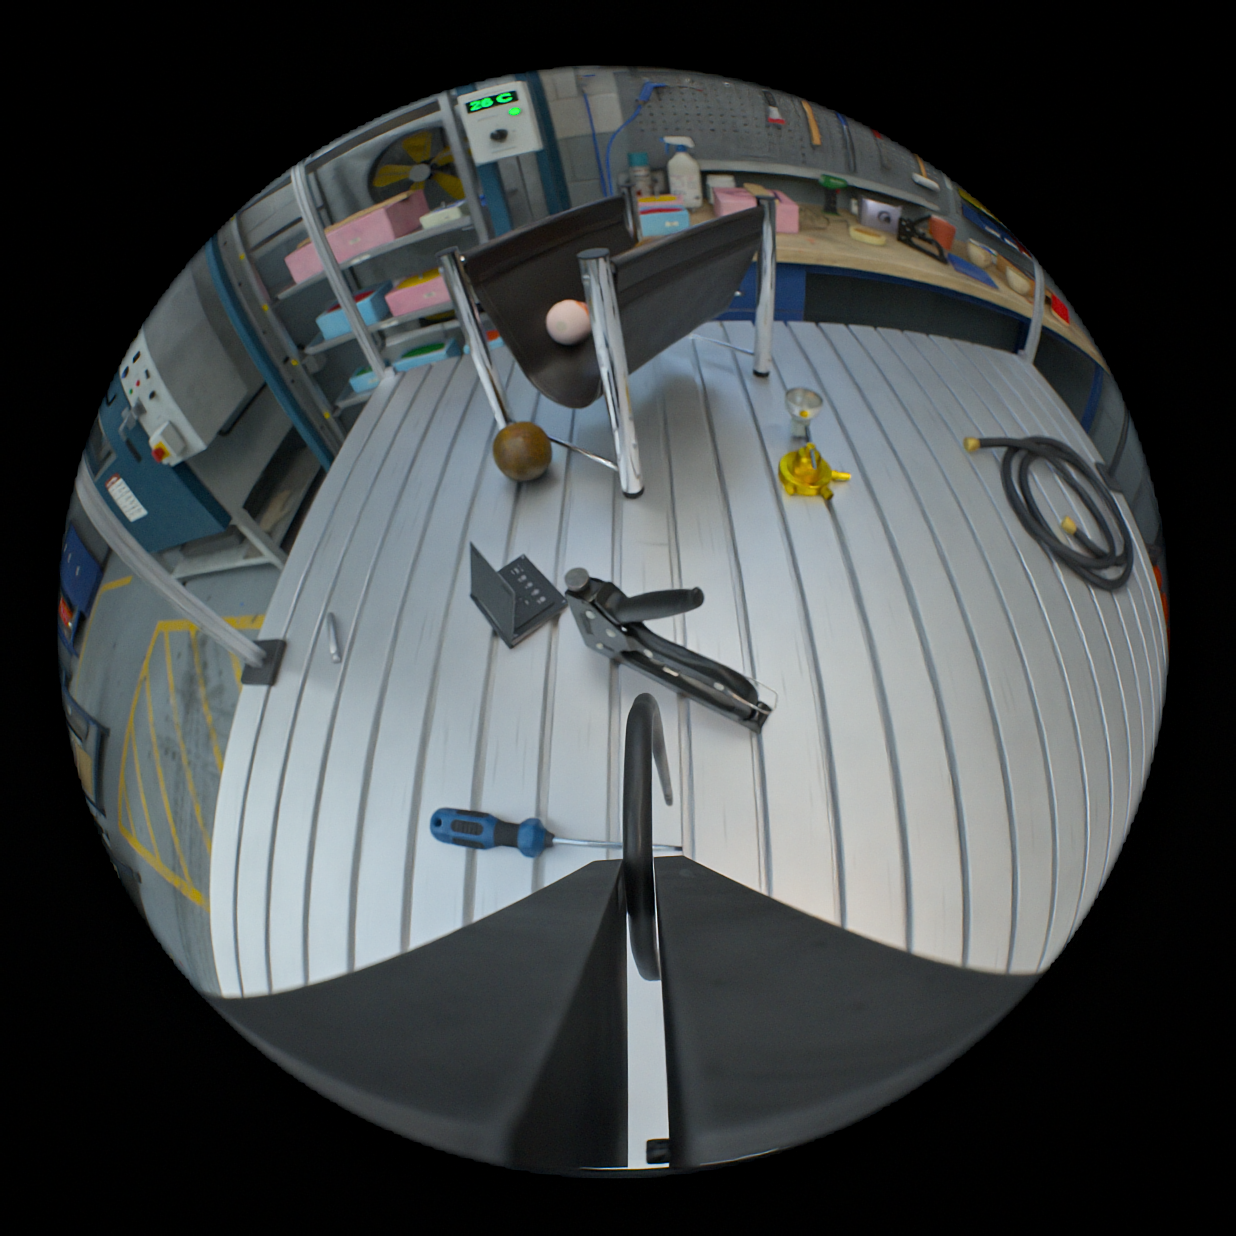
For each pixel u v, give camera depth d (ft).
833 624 1.408
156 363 2.363
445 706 1.453
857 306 4.857
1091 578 1.266
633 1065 0.864
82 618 7.323
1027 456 1.600
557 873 1.163
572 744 1.341
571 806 1.252
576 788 1.276
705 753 1.276
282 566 5.726
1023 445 1.586
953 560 1.453
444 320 5.462
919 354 2.129
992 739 1.133
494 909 1.128
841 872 1.070
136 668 5.661
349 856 1.234
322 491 2.148
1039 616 1.286
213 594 6.057
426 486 2.000
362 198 3.159
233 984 0.960
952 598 1.383
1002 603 1.357
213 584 6.181
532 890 1.149
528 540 1.742
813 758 1.220
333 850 1.247
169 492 3.890
